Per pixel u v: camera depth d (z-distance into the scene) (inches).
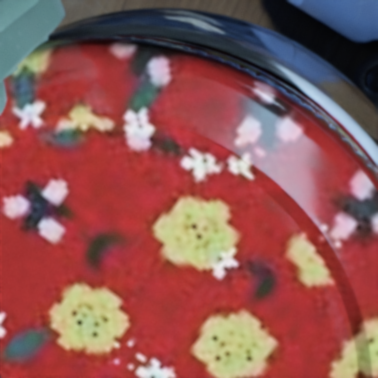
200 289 3.86
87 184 3.83
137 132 3.73
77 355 4.02
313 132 3.59
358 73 10.86
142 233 3.85
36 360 4.05
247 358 3.89
